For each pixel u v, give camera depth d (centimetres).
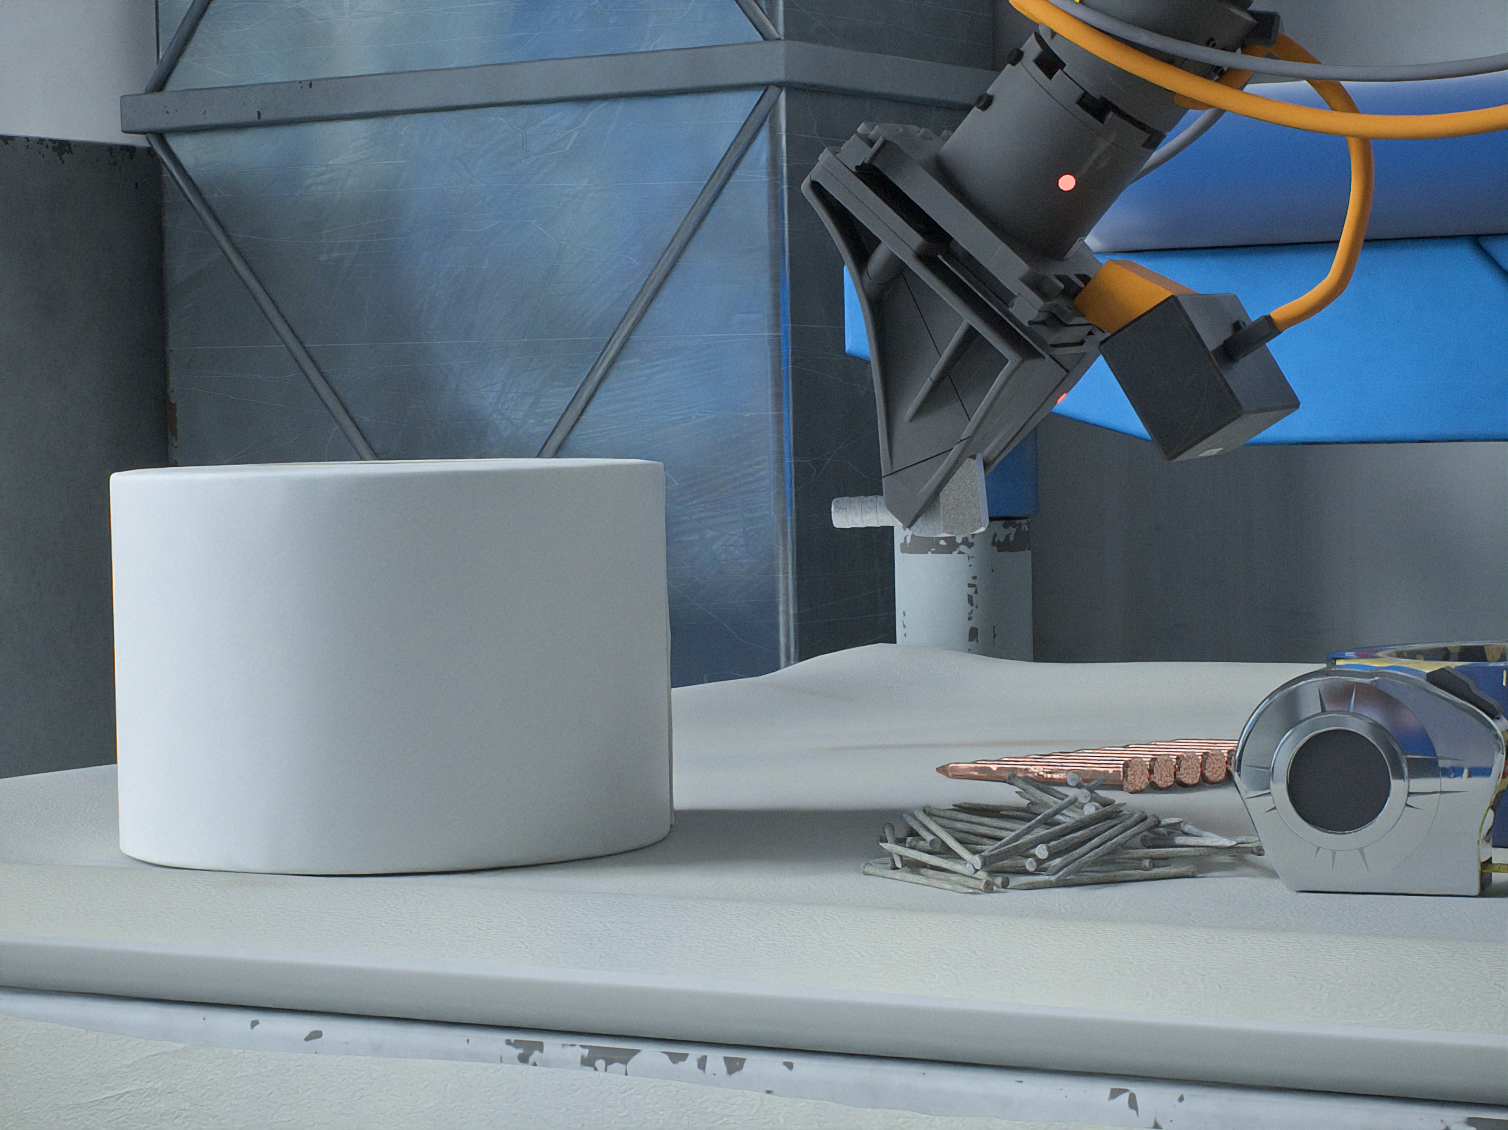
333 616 94.6
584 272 177.9
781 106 172.3
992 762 116.8
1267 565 186.2
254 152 187.9
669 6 174.7
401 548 94.6
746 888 91.0
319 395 186.1
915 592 166.6
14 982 84.6
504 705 95.6
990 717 139.4
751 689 145.3
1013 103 121.0
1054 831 90.8
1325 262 154.7
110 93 223.5
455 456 182.3
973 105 186.5
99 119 224.1
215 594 95.7
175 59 190.1
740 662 174.4
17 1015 84.7
